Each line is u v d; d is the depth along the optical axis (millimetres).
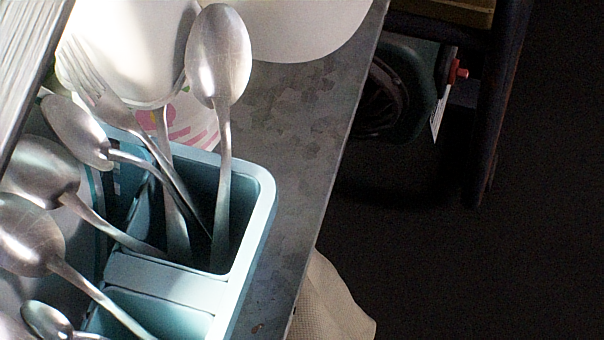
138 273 971
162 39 975
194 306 961
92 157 964
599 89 2028
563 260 1916
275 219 1073
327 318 1505
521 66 2044
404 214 1943
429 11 1731
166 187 990
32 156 936
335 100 1117
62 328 948
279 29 1119
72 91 1063
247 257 976
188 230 1061
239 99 1116
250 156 1095
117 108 983
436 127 1886
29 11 631
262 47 1126
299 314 1493
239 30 998
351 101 1116
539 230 1934
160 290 965
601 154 1984
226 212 1011
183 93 1038
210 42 998
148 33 960
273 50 1126
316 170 1090
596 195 1957
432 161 1978
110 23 946
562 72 2040
